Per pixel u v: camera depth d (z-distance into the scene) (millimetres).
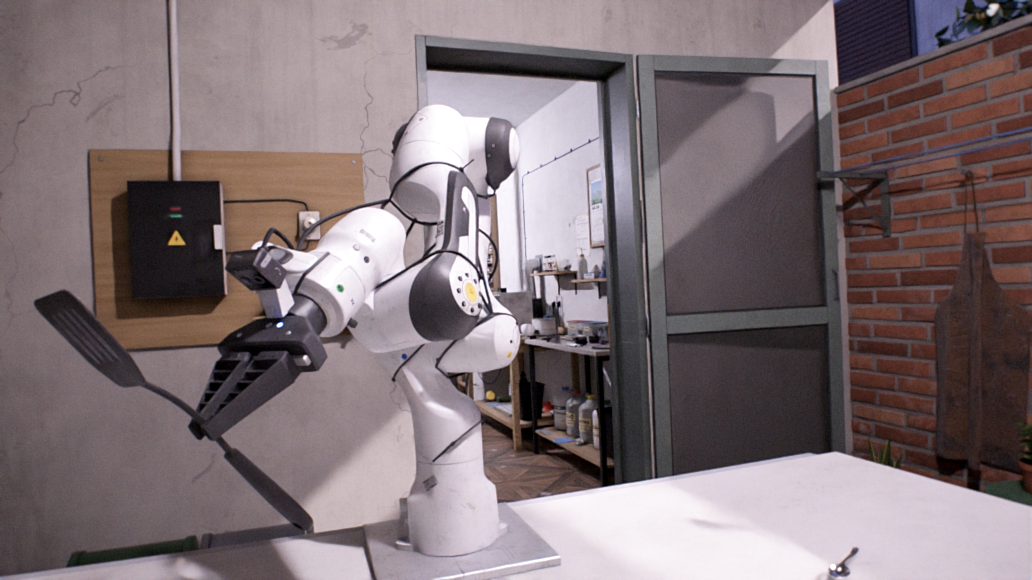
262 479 608
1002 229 2184
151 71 1921
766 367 2688
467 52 2293
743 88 2663
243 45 2011
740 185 2652
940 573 864
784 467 1397
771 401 2696
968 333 2283
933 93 2395
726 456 2616
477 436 1027
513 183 5980
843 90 2781
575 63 2462
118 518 1880
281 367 612
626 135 2496
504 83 4738
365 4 2141
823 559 934
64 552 1830
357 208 885
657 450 2465
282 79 2050
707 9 2606
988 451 2257
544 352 5455
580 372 4800
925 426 2498
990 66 2187
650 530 1085
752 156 2674
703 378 2581
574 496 1290
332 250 727
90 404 1859
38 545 1808
